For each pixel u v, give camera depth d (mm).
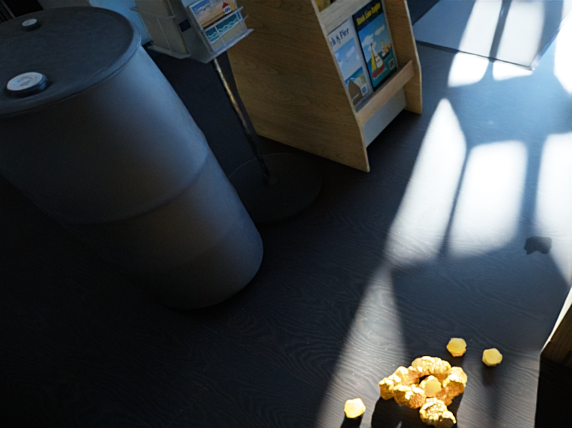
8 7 2181
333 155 1727
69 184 867
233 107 1352
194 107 2010
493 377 1212
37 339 1343
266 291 1408
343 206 1609
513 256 1445
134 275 1170
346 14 1333
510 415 1151
